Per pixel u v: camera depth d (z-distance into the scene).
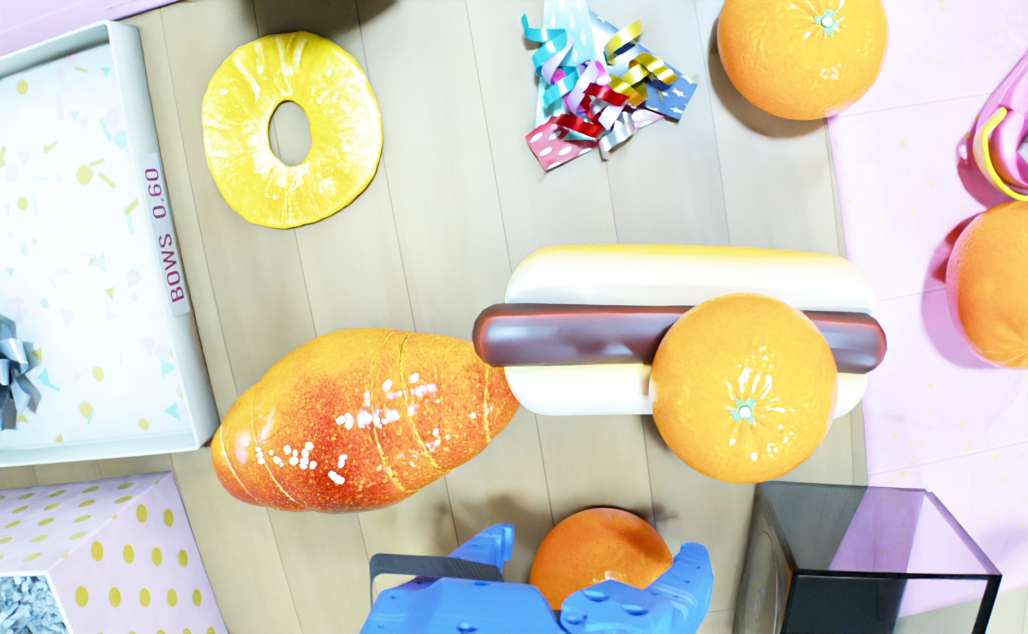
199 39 0.321
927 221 0.300
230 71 0.316
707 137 0.305
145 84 0.325
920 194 0.298
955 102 0.289
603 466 0.339
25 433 0.372
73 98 0.331
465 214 0.323
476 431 0.302
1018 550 0.323
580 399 0.283
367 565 0.363
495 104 0.313
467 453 0.307
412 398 0.294
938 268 0.303
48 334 0.358
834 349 0.272
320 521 0.361
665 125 0.306
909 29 0.285
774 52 0.245
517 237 0.323
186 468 0.365
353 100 0.313
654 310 0.286
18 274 0.353
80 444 0.367
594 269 0.277
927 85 0.289
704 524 0.339
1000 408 0.312
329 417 0.290
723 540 0.339
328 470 0.293
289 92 0.316
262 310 0.343
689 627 0.203
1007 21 0.279
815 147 0.301
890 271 0.306
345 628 0.373
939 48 0.285
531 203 0.319
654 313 0.284
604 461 0.338
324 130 0.317
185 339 0.336
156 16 0.321
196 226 0.339
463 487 0.349
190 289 0.345
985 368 0.309
